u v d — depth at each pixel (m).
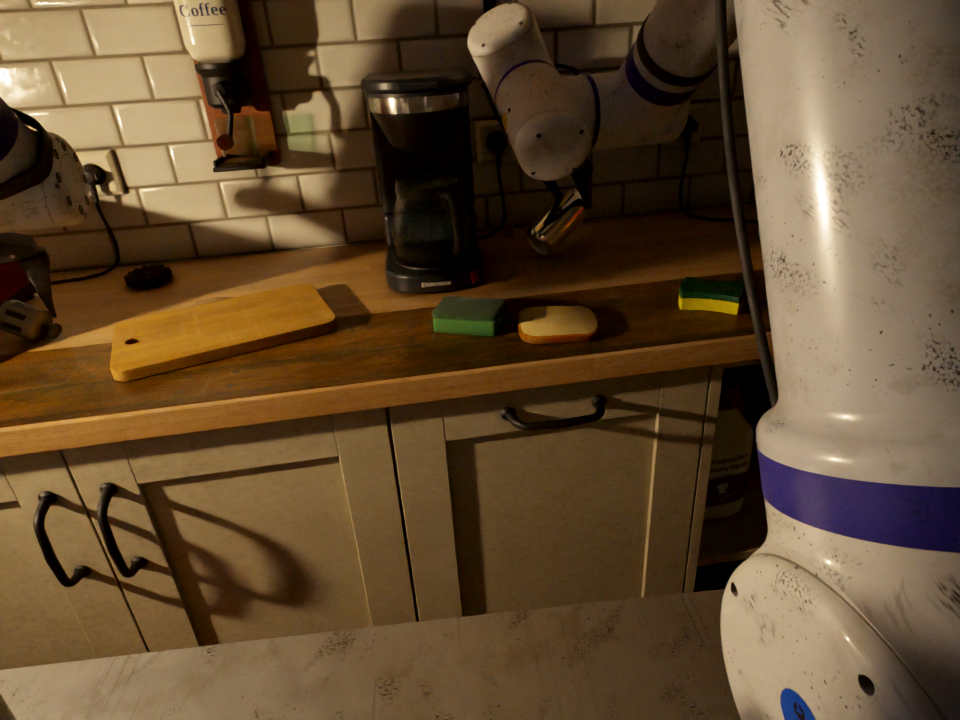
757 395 1.477
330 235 1.292
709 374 0.865
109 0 1.062
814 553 0.294
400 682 0.549
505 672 0.551
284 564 0.903
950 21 0.244
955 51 0.245
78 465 0.774
